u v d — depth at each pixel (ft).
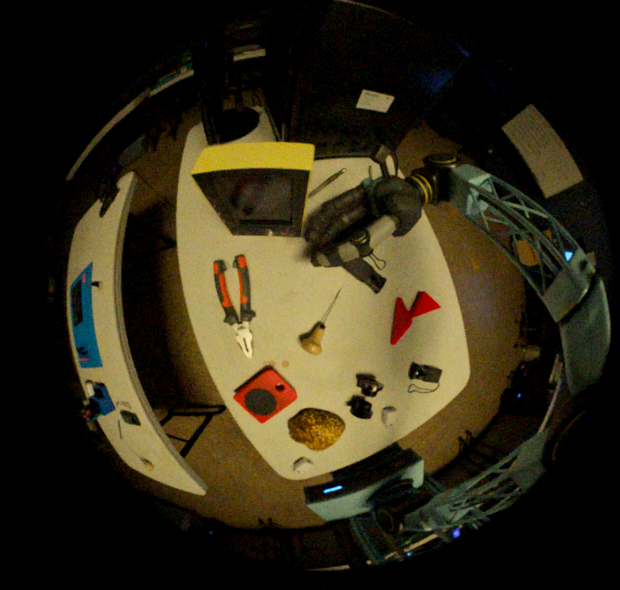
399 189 0.702
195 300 0.911
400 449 1.588
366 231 0.722
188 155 0.996
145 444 0.480
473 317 3.970
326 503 0.655
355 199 0.846
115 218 0.738
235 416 0.848
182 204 0.953
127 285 2.209
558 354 2.308
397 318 1.122
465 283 4.036
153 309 2.370
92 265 0.594
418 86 0.486
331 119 0.775
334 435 0.853
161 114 2.629
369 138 1.025
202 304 0.920
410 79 0.437
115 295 0.742
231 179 0.524
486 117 3.469
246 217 0.830
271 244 1.065
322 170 1.226
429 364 1.187
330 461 0.911
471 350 3.822
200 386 2.404
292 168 0.496
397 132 0.979
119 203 0.754
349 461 0.936
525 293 5.425
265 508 1.833
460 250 4.168
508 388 4.351
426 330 1.217
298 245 1.100
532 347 4.568
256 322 0.982
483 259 4.455
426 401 1.141
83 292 0.499
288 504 2.058
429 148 4.848
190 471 0.625
